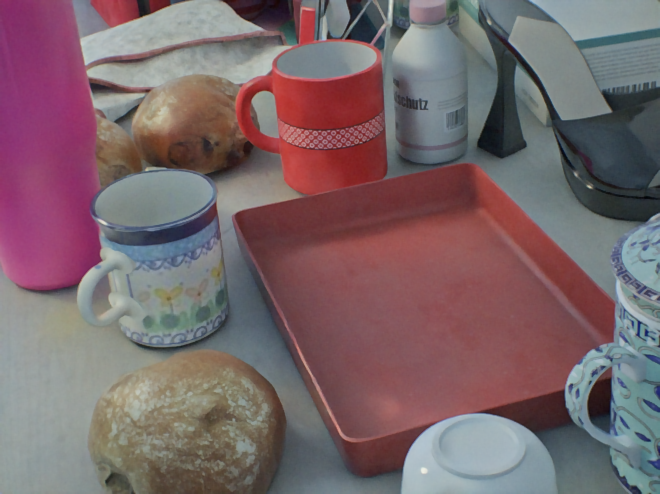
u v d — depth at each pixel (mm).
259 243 787
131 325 689
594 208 789
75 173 729
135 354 690
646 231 527
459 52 844
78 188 735
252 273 743
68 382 671
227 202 851
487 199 794
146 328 683
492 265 742
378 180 854
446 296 715
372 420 616
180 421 545
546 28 827
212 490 542
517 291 713
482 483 485
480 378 640
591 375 497
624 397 533
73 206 737
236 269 767
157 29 1070
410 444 571
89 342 706
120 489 566
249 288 745
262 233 786
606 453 583
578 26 911
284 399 641
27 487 595
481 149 894
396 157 894
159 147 882
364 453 565
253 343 690
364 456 566
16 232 736
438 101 849
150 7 1150
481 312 696
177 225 647
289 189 861
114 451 556
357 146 826
